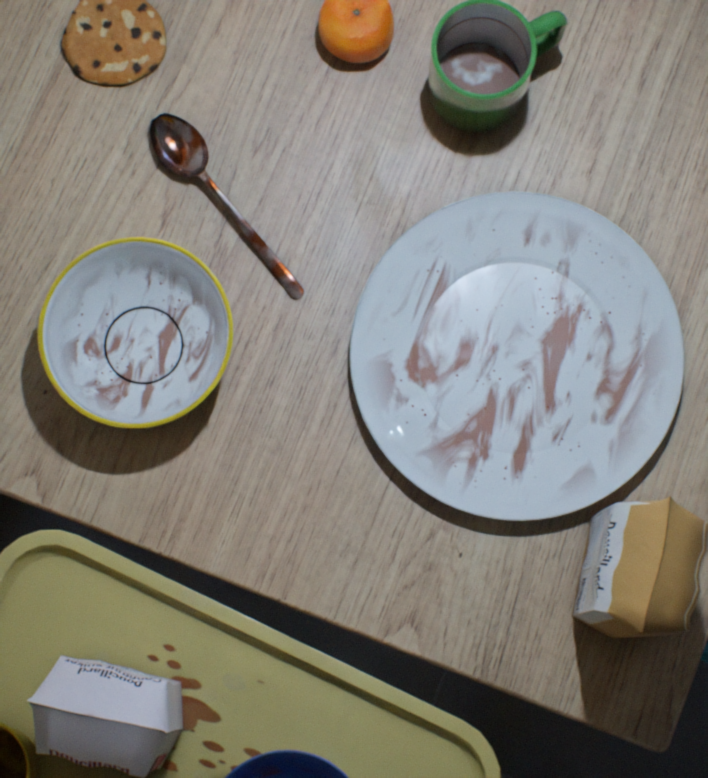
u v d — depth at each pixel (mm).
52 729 1291
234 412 1472
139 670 1431
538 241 1485
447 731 1420
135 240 1428
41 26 1522
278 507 1461
